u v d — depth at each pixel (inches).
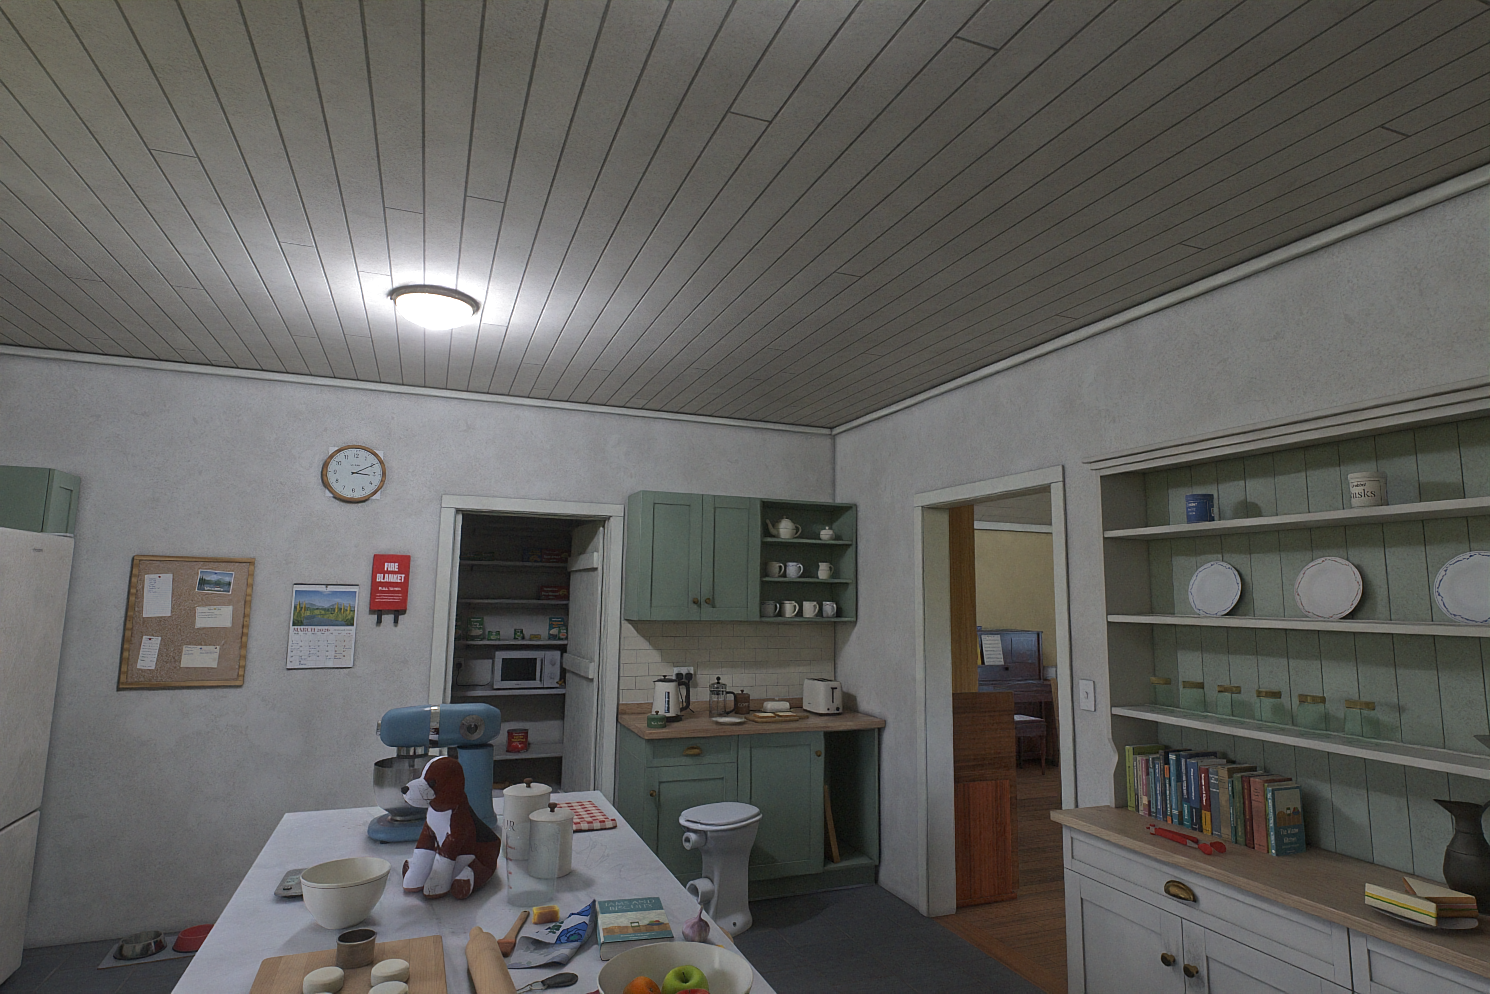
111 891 144.57
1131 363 121.33
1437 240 84.78
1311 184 84.65
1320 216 91.57
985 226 95.26
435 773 71.70
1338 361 93.36
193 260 108.61
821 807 171.99
